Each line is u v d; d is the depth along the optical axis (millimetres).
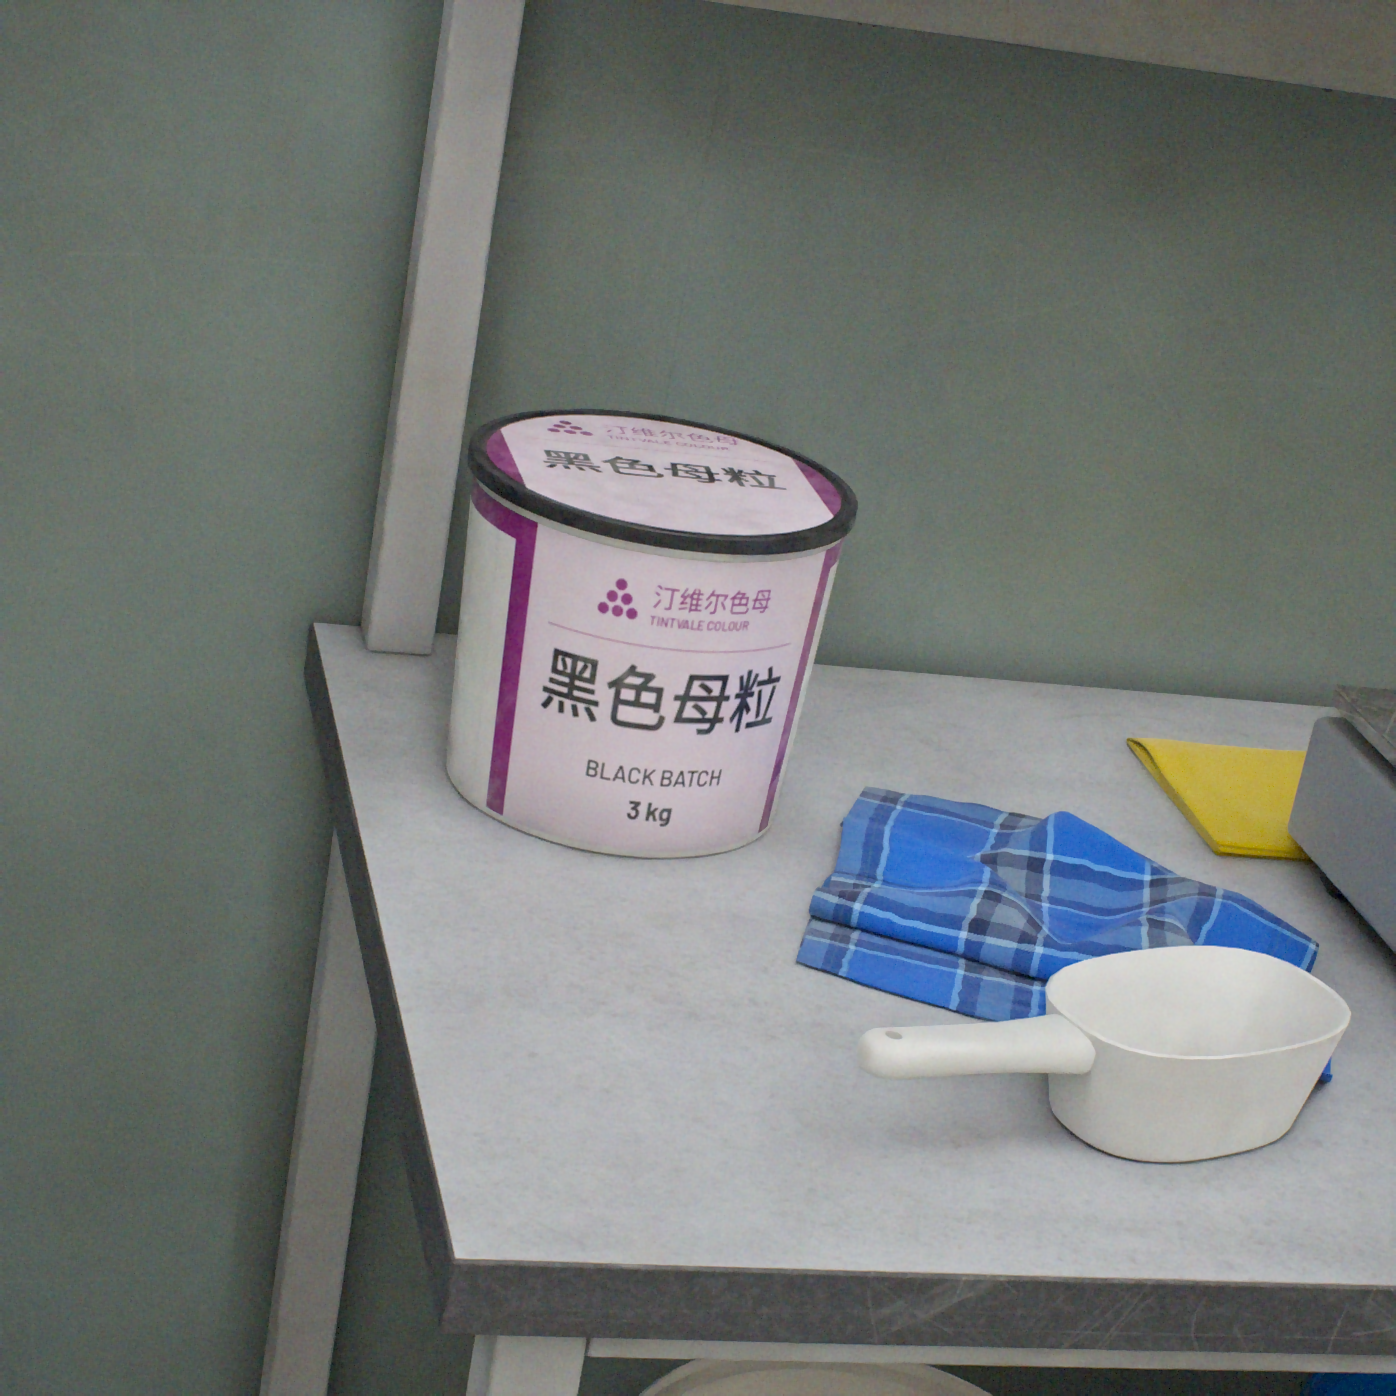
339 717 1675
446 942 1436
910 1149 1322
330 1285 1943
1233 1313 1268
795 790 1686
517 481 1523
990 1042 1294
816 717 1799
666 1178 1264
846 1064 1388
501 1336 1233
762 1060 1378
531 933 1461
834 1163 1300
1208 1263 1273
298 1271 1934
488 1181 1238
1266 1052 1331
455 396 1724
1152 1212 1306
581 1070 1340
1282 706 1959
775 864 1587
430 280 1695
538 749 1548
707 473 1592
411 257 1718
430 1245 1227
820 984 1461
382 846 1525
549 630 1522
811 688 1844
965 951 1504
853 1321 1229
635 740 1534
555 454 1578
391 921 1447
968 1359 1289
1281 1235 1305
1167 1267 1264
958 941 1504
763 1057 1380
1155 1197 1319
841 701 1831
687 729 1536
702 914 1514
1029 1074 1409
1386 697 1652
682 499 1541
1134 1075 1317
